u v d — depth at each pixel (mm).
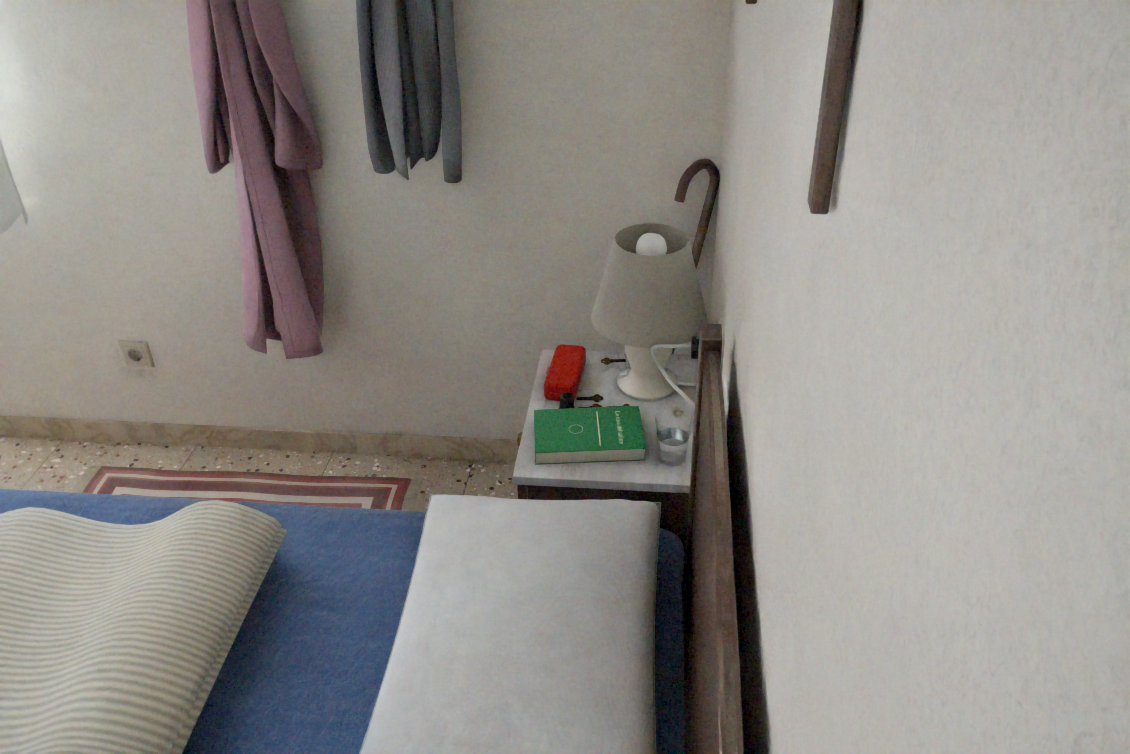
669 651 1489
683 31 2031
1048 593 270
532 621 1375
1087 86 258
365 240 2381
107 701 1304
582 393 2010
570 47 2073
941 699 365
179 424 2764
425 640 1373
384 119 2114
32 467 2729
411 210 2323
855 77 591
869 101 546
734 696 904
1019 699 288
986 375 329
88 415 2787
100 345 2643
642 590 1474
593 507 1612
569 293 2405
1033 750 276
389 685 1331
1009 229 313
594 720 1258
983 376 332
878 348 497
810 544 691
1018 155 307
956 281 368
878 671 469
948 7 394
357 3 1927
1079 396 255
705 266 2326
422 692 1297
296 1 2078
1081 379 254
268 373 2638
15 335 2654
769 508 954
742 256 1431
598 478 1786
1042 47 291
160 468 2714
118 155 2322
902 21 473
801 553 732
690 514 1696
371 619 1556
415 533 1713
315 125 2229
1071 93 268
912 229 438
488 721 1252
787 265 889
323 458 2735
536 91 2133
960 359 359
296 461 2727
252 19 1976
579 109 2145
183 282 2503
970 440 344
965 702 337
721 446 1232
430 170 2261
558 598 1412
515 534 1530
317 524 1737
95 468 2720
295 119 2161
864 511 515
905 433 435
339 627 1544
